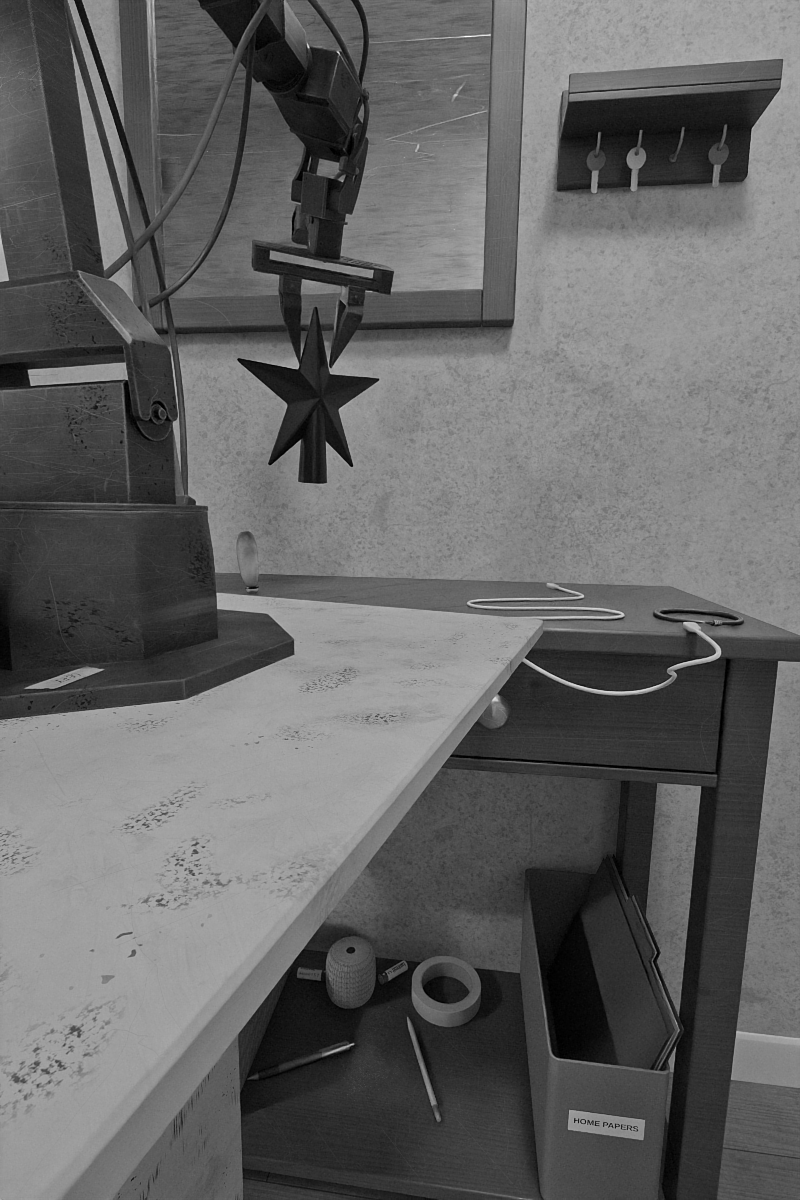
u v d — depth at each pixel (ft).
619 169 2.450
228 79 1.273
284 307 1.986
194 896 0.389
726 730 1.671
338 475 2.829
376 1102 2.316
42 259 0.881
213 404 2.855
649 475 2.652
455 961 2.953
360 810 0.505
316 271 1.984
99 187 2.774
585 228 2.539
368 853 0.484
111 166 1.158
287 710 0.753
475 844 3.015
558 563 2.759
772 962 2.908
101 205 2.785
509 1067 2.472
